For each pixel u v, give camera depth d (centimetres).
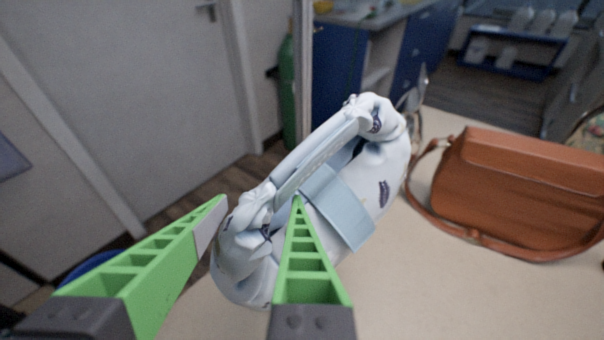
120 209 130.9
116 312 7.9
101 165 123.5
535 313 43.4
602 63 140.0
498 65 303.0
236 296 19.5
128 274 9.4
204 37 136.3
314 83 186.3
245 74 156.7
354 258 51.4
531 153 43.0
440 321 42.8
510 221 49.8
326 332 6.9
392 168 22.3
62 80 99.7
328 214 19.7
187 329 42.7
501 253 51.3
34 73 93.0
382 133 18.6
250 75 160.1
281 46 155.8
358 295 46.2
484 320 42.8
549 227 46.9
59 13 91.6
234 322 43.4
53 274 120.0
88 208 119.8
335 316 7.3
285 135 196.4
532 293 45.8
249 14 142.7
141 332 9.0
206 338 41.7
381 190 22.2
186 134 152.7
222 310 44.8
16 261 104.3
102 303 8.0
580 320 42.5
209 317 44.0
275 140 210.7
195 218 13.8
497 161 45.6
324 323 7.1
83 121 110.5
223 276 18.4
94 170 113.8
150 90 126.4
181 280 11.7
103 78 109.6
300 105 43.0
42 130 95.4
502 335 41.1
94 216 123.4
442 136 81.4
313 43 168.8
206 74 146.3
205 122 159.6
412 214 59.1
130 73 116.7
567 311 43.5
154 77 125.3
